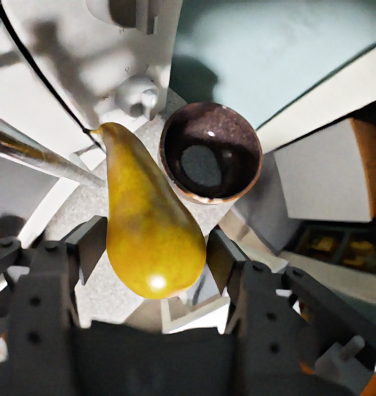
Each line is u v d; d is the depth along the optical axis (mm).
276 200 1339
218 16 196
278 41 180
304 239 1245
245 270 57
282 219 1344
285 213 1356
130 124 182
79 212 197
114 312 196
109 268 202
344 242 856
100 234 76
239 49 243
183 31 272
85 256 58
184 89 472
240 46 236
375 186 634
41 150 53
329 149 820
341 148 732
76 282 51
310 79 199
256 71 265
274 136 362
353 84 137
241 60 264
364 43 77
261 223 1288
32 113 61
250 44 219
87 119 113
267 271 57
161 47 102
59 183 143
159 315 1052
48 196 138
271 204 1323
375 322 478
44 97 61
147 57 103
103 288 197
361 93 136
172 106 237
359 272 593
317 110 226
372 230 691
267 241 1294
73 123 102
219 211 244
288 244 1350
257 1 131
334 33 102
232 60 278
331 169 844
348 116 1496
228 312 57
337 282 677
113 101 122
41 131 78
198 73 375
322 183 941
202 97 451
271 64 229
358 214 696
